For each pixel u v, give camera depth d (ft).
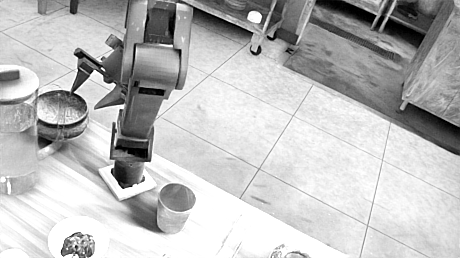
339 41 12.343
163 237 2.536
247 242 2.674
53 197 2.543
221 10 10.067
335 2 15.378
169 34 1.888
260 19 10.060
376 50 12.612
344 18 14.180
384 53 12.652
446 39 8.449
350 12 14.916
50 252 2.250
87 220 2.387
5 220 2.321
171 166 3.035
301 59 10.634
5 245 2.201
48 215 2.432
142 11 1.775
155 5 1.829
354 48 12.234
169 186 2.565
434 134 9.447
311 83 9.737
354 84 10.331
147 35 1.865
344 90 9.927
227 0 10.321
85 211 2.529
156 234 2.540
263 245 2.688
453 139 9.516
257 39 9.791
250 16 9.975
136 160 2.636
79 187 2.661
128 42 1.759
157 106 2.097
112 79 2.703
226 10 10.150
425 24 13.923
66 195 2.583
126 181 2.689
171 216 2.430
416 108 10.244
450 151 9.028
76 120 2.784
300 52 10.956
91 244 2.289
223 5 10.358
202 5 9.912
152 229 2.561
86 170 2.789
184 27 1.831
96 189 2.686
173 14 1.985
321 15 13.758
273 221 2.874
